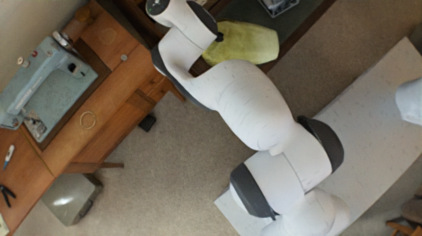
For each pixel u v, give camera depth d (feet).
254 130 1.648
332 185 3.716
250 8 3.912
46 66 3.195
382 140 3.726
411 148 3.667
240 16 3.908
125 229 6.128
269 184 1.700
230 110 1.756
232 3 3.942
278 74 6.276
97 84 3.944
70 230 6.228
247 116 1.669
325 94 6.133
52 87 3.915
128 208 6.183
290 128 1.720
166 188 6.170
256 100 1.675
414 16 6.167
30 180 3.863
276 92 1.748
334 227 2.468
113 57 3.974
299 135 1.741
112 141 4.711
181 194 6.127
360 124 3.783
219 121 6.256
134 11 3.559
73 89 3.878
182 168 6.196
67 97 3.871
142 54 3.940
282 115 1.650
